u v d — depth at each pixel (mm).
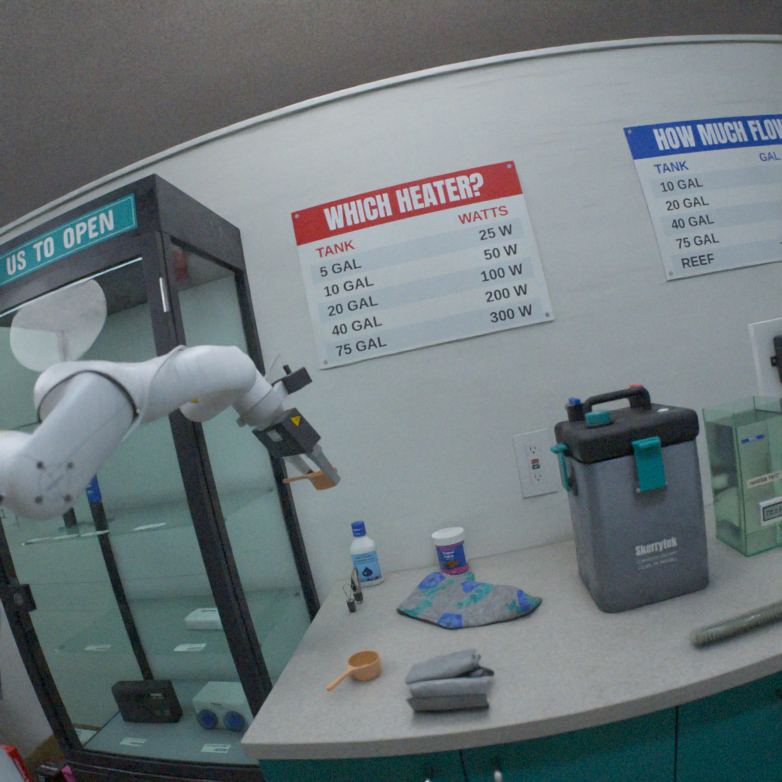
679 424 710
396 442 1177
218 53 1615
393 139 1148
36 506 406
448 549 1075
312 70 1876
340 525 1203
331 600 1073
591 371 1112
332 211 1169
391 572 1182
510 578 991
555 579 930
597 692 553
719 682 502
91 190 1264
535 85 1096
